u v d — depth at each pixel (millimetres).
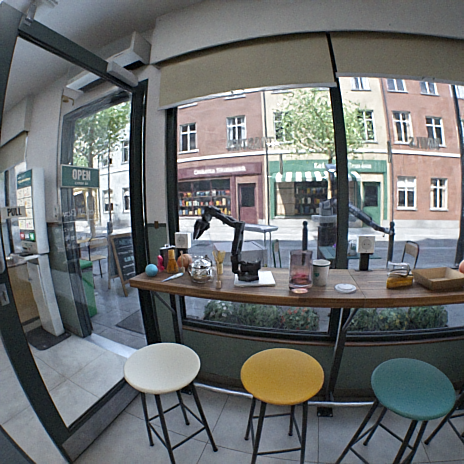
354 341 1120
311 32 942
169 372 735
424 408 423
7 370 1128
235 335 1308
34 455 607
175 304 1235
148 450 813
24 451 607
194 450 845
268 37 1014
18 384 1036
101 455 725
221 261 1053
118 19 1074
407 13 711
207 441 909
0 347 1362
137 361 781
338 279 900
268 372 736
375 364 1076
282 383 671
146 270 996
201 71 1149
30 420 797
